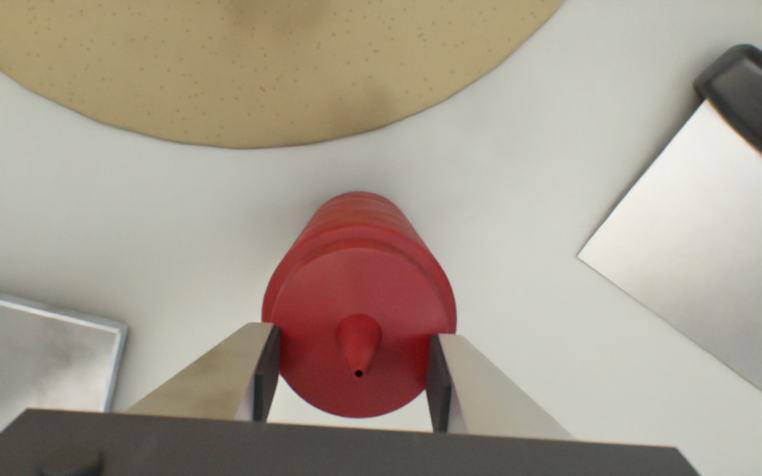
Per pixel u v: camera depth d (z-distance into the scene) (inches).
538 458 3.33
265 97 13.71
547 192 14.31
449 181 14.25
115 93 13.69
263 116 13.80
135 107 13.76
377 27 13.47
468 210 14.33
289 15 13.32
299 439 3.36
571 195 14.33
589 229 14.42
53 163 14.07
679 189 14.01
